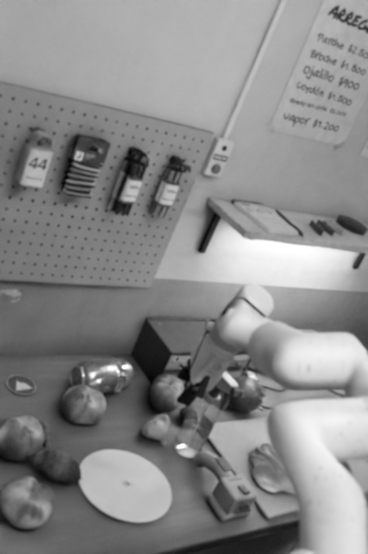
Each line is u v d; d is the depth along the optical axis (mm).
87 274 1553
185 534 1311
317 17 1492
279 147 1660
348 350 965
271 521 1439
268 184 1713
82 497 1292
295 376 952
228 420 1707
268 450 1574
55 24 1210
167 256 1675
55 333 1629
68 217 1438
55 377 1587
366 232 1917
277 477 1496
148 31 1310
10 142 1275
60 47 1239
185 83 1420
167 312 1789
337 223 1879
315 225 1724
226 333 1207
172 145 1471
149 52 1337
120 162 1427
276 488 1495
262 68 1499
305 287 2036
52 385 1556
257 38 1447
